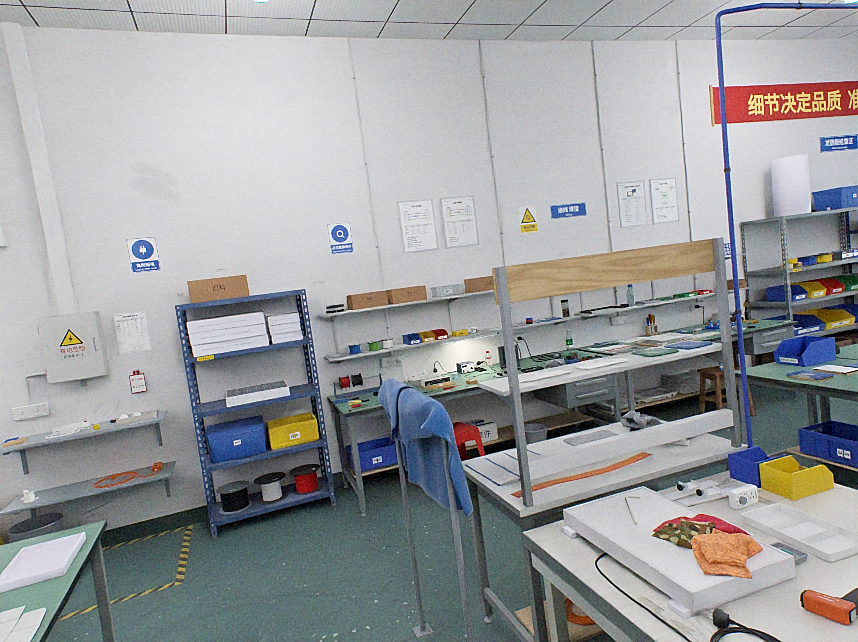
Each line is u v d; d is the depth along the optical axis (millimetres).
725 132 2369
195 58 4316
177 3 3858
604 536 1842
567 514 2041
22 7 3724
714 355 2541
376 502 4355
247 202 4473
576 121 5458
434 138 4978
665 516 1931
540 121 5327
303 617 2992
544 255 5394
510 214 5257
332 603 3082
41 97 4003
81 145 4089
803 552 1729
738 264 6205
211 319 4043
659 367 5900
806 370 3652
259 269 4520
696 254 2419
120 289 4199
